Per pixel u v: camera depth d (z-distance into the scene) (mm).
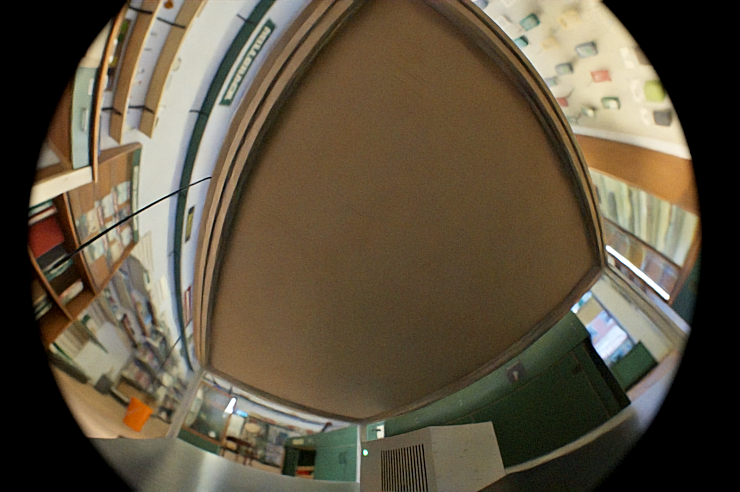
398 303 570
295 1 1322
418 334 645
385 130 357
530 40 675
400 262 502
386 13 230
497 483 215
